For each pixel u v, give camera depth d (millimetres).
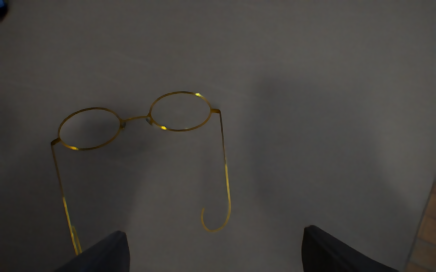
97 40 512
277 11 527
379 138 467
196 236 430
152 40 512
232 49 507
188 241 428
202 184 449
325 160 458
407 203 442
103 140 466
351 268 105
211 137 468
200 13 526
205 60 502
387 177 452
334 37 514
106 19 522
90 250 122
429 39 513
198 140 466
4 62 501
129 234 430
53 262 421
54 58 503
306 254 144
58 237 429
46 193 445
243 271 418
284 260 421
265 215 437
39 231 431
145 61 501
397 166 456
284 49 507
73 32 516
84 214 437
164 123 473
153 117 476
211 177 451
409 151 462
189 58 503
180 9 528
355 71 497
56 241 428
